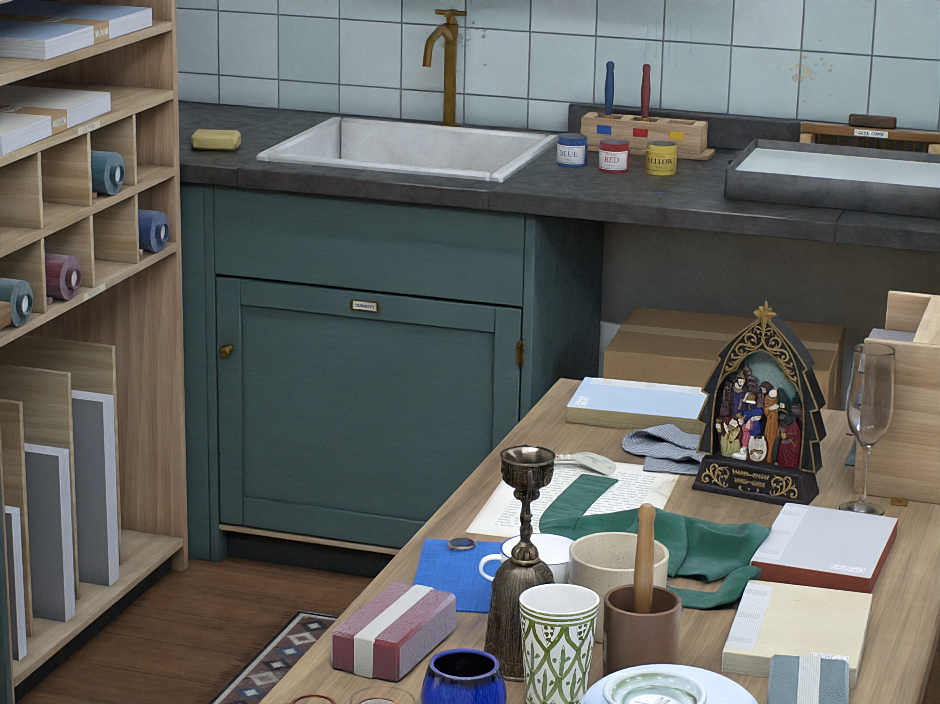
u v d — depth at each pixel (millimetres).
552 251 4384
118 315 4506
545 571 2219
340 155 4845
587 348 4767
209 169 4391
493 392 4368
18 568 3974
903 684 2236
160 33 4235
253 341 4514
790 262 4706
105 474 4282
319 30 4888
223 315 4510
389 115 4893
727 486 2753
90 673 4151
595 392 3070
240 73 4979
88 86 4341
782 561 2486
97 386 4355
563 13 4698
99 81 4366
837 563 2483
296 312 4463
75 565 4266
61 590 4165
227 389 4557
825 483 2802
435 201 4256
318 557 4650
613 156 4375
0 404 3986
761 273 4733
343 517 4556
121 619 4393
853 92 4549
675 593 2203
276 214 4406
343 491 4547
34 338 4370
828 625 2317
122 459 4603
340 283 4405
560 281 4473
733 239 4731
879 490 2754
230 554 4717
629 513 2630
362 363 4449
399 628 2241
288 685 2208
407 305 4371
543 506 2704
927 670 2305
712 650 2308
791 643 2271
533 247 4251
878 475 2749
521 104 4787
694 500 2735
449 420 4423
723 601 2402
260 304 4476
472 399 4394
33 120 3819
